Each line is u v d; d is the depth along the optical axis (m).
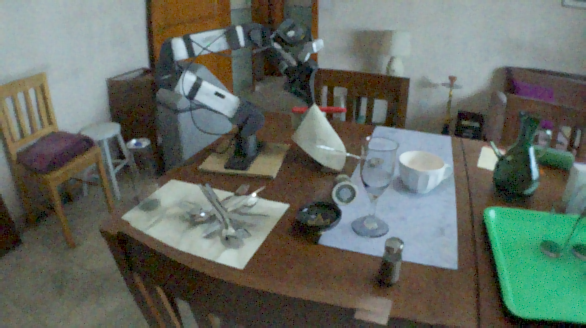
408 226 0.759
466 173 1.006
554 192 0.878
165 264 0.438
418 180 0.851
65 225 1.703
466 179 0.959
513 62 2.695
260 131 1.278
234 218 0.742
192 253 0.672
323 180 0.953
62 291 1.451
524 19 2.511
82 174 2.361
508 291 0.530
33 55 1.779
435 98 3.081
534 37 2.535
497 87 2.834
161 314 0.537
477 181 0.947
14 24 1.610
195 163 1.038
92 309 1.383
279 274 0.628
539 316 0.467
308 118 0.999
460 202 0.848
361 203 0.846
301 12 5.336
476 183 0.937
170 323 0.542
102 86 2.423
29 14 1.683
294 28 0.924
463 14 2.702
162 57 0.845
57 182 1.644
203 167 0.988
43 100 1.926
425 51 2.951
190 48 0.871
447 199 0.859
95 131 2.199
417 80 3.077
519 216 0.756
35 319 1.265
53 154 1.631
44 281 1.490
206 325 0.486
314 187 0.919
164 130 2.234
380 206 0.834
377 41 3.064
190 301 0.445
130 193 2.356
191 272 0.415
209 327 0.486
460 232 0.734
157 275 0.463
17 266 1.556
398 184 0.931
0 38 1.553
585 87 2.375
